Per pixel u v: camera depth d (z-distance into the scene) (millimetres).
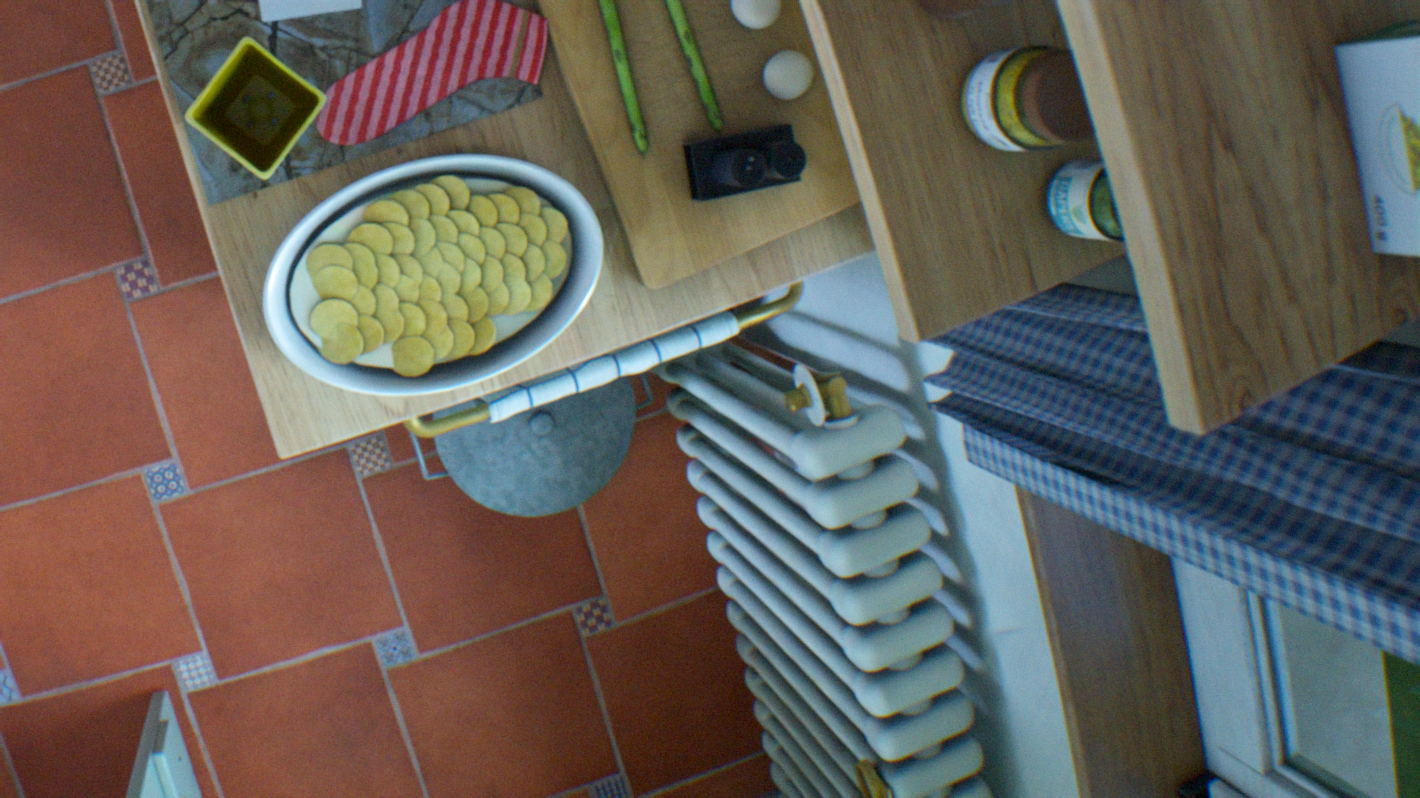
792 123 1247
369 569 2112
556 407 1843
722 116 1248
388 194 1230
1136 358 785
